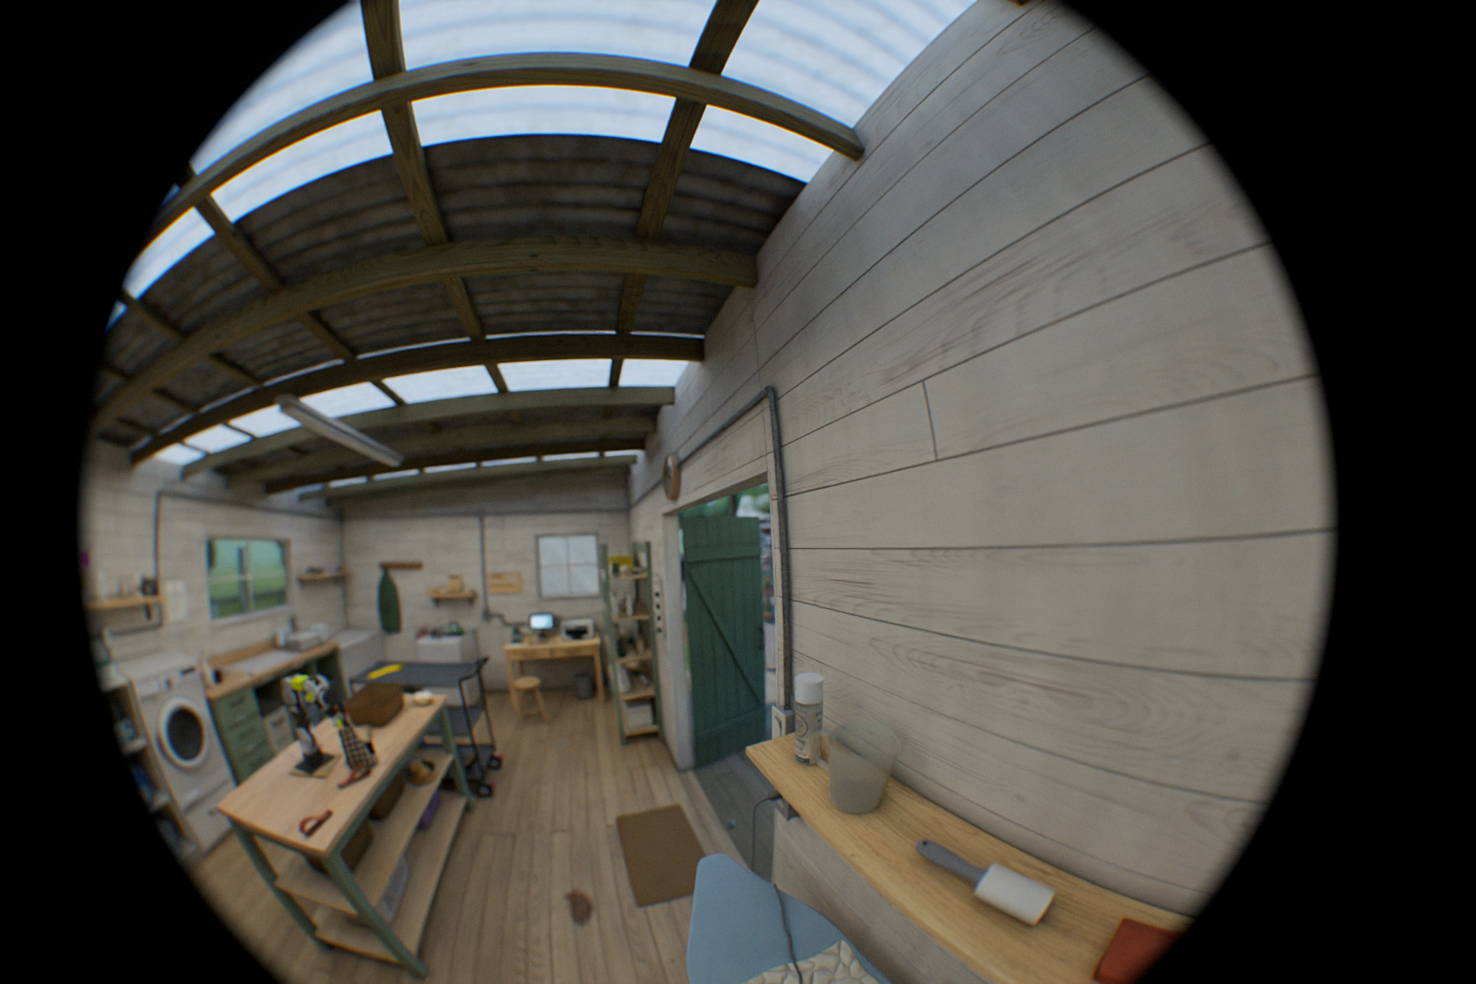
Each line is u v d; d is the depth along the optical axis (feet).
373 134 0.760
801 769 1.950
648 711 9.326
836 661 2.335
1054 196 0.614
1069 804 0.676
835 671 2.342
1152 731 0.456
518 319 3.767
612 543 13.931
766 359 3.161
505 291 3.207
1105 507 0.776
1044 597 1.018
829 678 2.404
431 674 6.271
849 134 1.456
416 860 2.986
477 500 12.135
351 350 3.030
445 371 4.437
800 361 2.641
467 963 1.613
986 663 1.254
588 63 0.822
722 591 8.470
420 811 3.345
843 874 1.916
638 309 4.108
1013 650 1.131
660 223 2.584
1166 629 0.506
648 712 9.323
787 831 2.802
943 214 1.181
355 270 1.747
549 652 11.121
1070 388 0.859
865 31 0.656
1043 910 0.375
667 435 7.204
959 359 1.345
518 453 8.681
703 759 7.763
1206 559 0.380
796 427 2.773
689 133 1.628
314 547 8.018
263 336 1.771
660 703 9.236
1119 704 0.624
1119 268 0.505
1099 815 0.523
